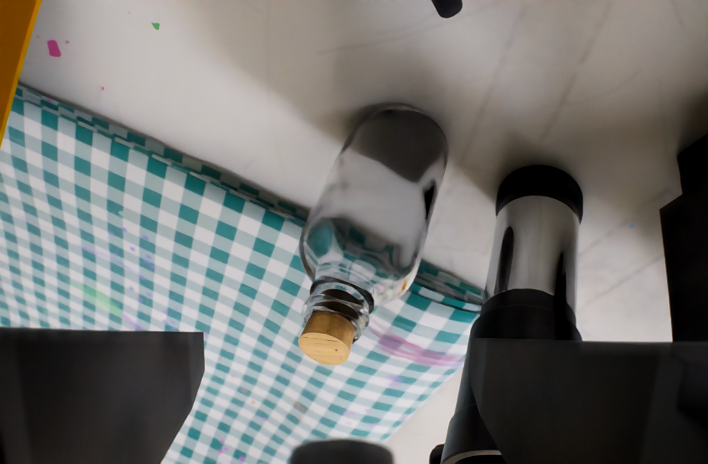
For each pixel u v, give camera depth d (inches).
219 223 11.33
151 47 9.46
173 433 4.82
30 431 2.93
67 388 3.27
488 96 8.58
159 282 13.38
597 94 8.10
